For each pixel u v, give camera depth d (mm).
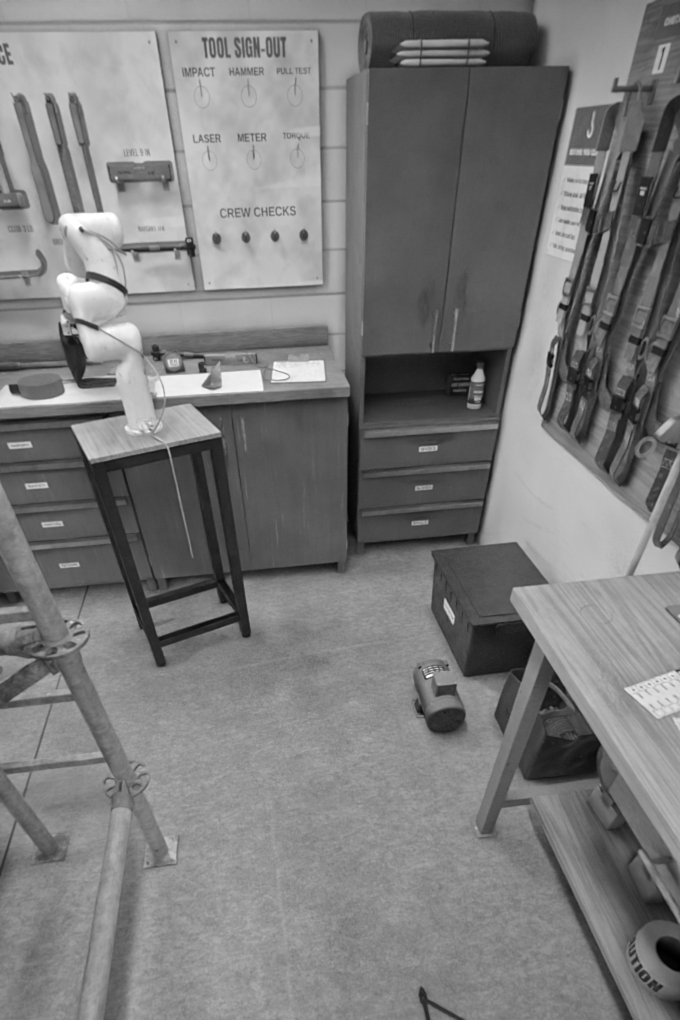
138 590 2044
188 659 2358
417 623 2508
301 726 2075
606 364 1687
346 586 2728
